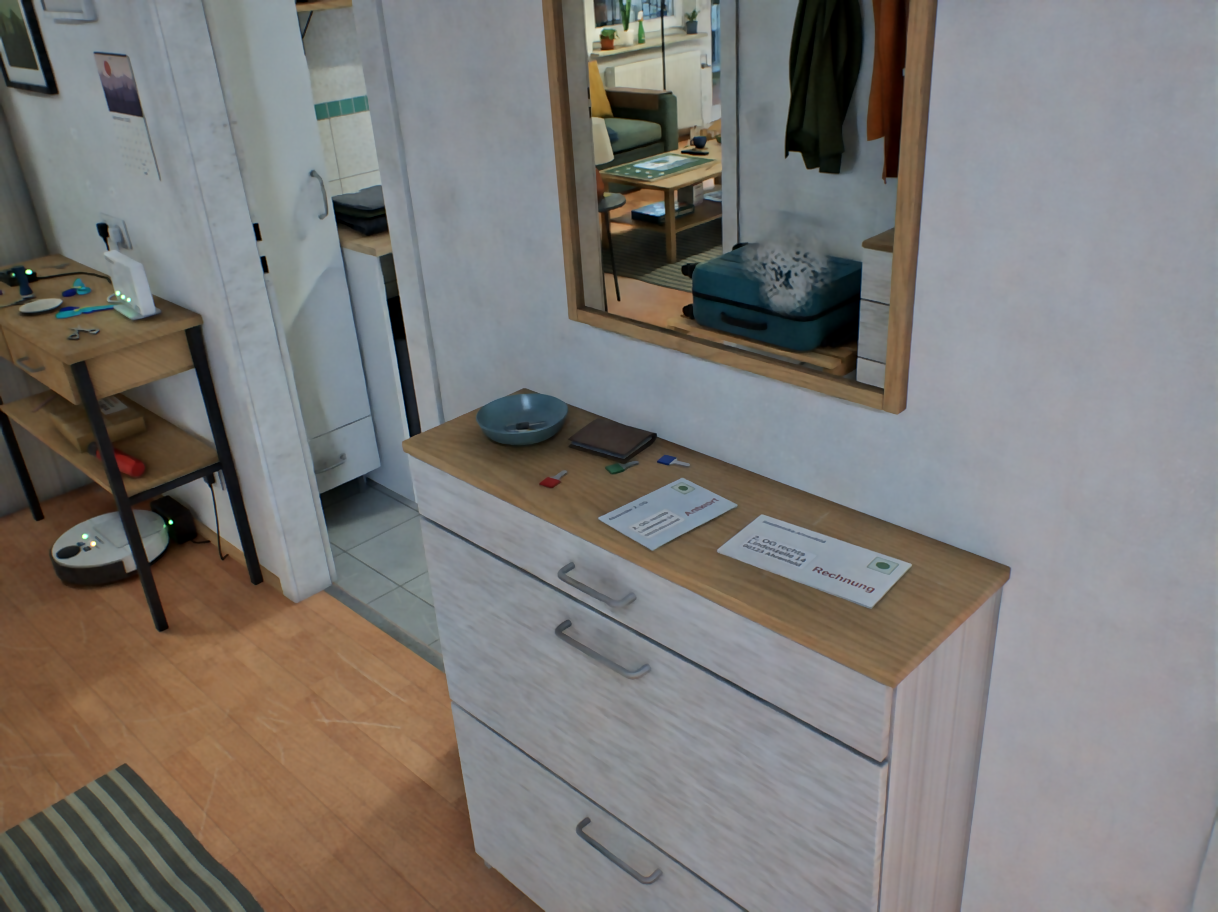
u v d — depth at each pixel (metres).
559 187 1.590
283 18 2.917
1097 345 1.117
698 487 1.512
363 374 3.442
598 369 1.718
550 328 1.768
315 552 3.071
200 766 2.496
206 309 2.773
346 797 2.377
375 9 1.760
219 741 2.569
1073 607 1.254
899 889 1.357
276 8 2.896
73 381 2.661
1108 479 1.163
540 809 1.860
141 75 2.525
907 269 1.219
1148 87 0.992
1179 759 1.230
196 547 3.397
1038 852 1.434
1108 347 1.109
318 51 3.385
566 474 1.579
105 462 2.740
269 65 2.926
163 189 2.682
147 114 2.583
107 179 2.925
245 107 2.911
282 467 2.909
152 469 2.940
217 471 3.150
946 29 1.106
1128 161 1.028
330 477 3.464
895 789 1.246
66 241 3.367
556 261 1.693
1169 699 1.210
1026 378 1.188
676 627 1.378
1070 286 1.114
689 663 1.390
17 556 3.418
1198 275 1.021
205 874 2.203
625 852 1.699
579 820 1.771
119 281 2.823
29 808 2.411
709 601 1.310
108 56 2.610
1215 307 1.021
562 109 1.529
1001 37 1.070
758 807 1.397
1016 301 1.162
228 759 2.511
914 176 1.170
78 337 2.683
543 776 1.805
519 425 1.715
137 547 2.868
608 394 1.724
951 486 1.313
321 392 3.346
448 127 1.763
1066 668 1.293
